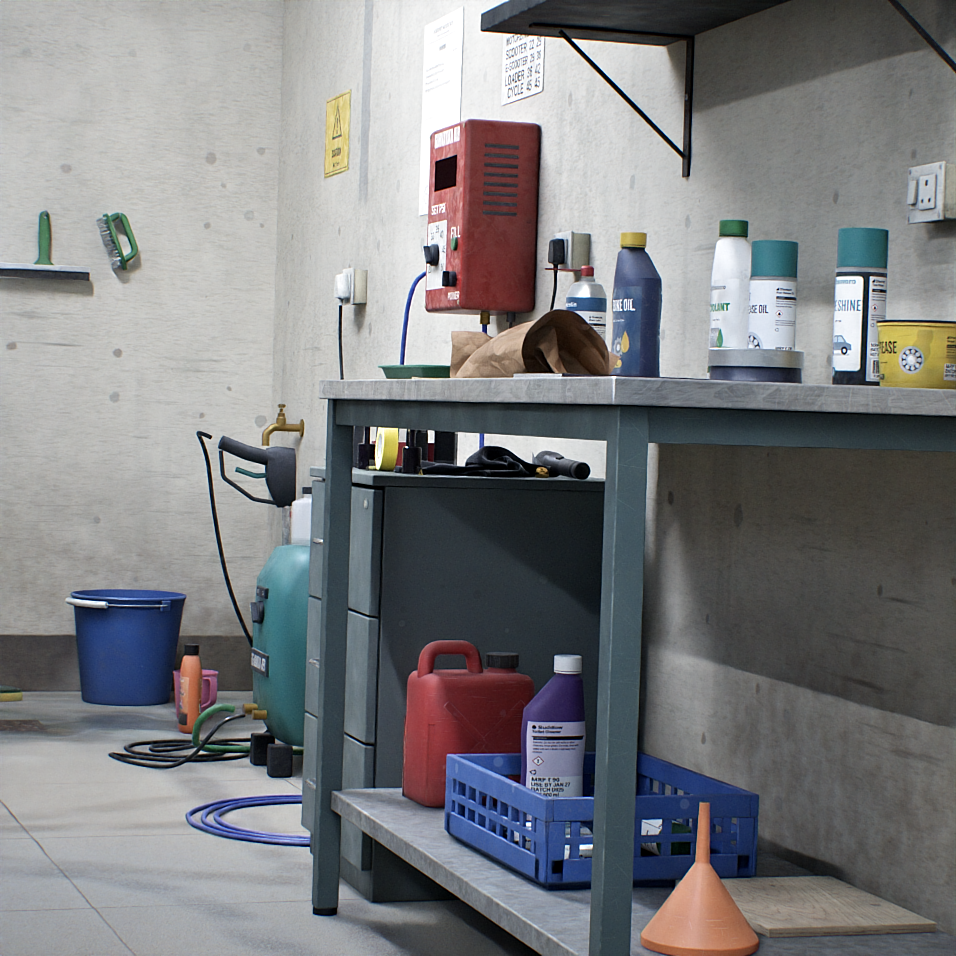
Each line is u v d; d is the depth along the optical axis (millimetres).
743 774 3679
